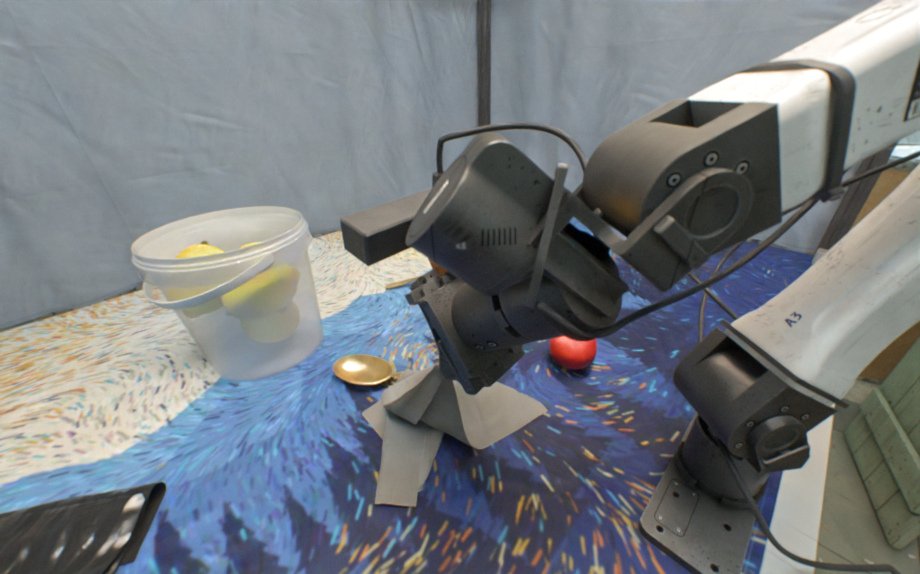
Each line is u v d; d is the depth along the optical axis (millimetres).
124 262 699
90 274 659
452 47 1048
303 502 333
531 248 168
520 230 165
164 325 600
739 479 273
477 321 236
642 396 431
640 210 156
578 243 177
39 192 584
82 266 647
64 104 575
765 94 150
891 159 1294
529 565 284
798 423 239
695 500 313
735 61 736
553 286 180
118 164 637
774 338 249
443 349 271
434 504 328
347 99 895
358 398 444
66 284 638
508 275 172
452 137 248
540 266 165
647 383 449
